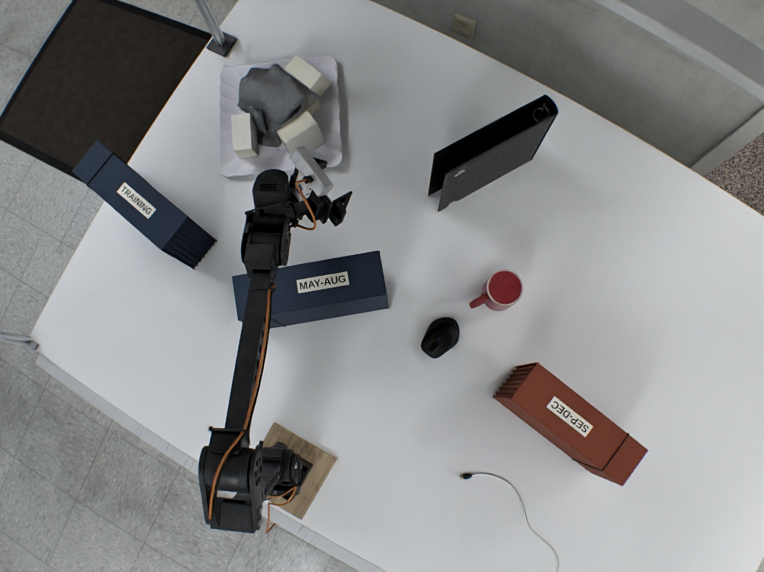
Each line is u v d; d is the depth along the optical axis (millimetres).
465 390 1511
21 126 2464
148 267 1579
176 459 1511
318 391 1522
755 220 1547
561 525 1456
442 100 1617
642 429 1482
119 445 2269
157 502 2235
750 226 1545
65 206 2411
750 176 2341
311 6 1670
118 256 1586
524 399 1270
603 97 2025
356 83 1631
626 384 1499
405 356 1528
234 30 1667
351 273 1318
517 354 1519
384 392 1517
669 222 1553
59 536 2223
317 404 1518
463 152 1384
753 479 1450
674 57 1631
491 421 1499
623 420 1487
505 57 2102
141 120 2443
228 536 2211
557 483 1471
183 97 1643
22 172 2441
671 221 1553
